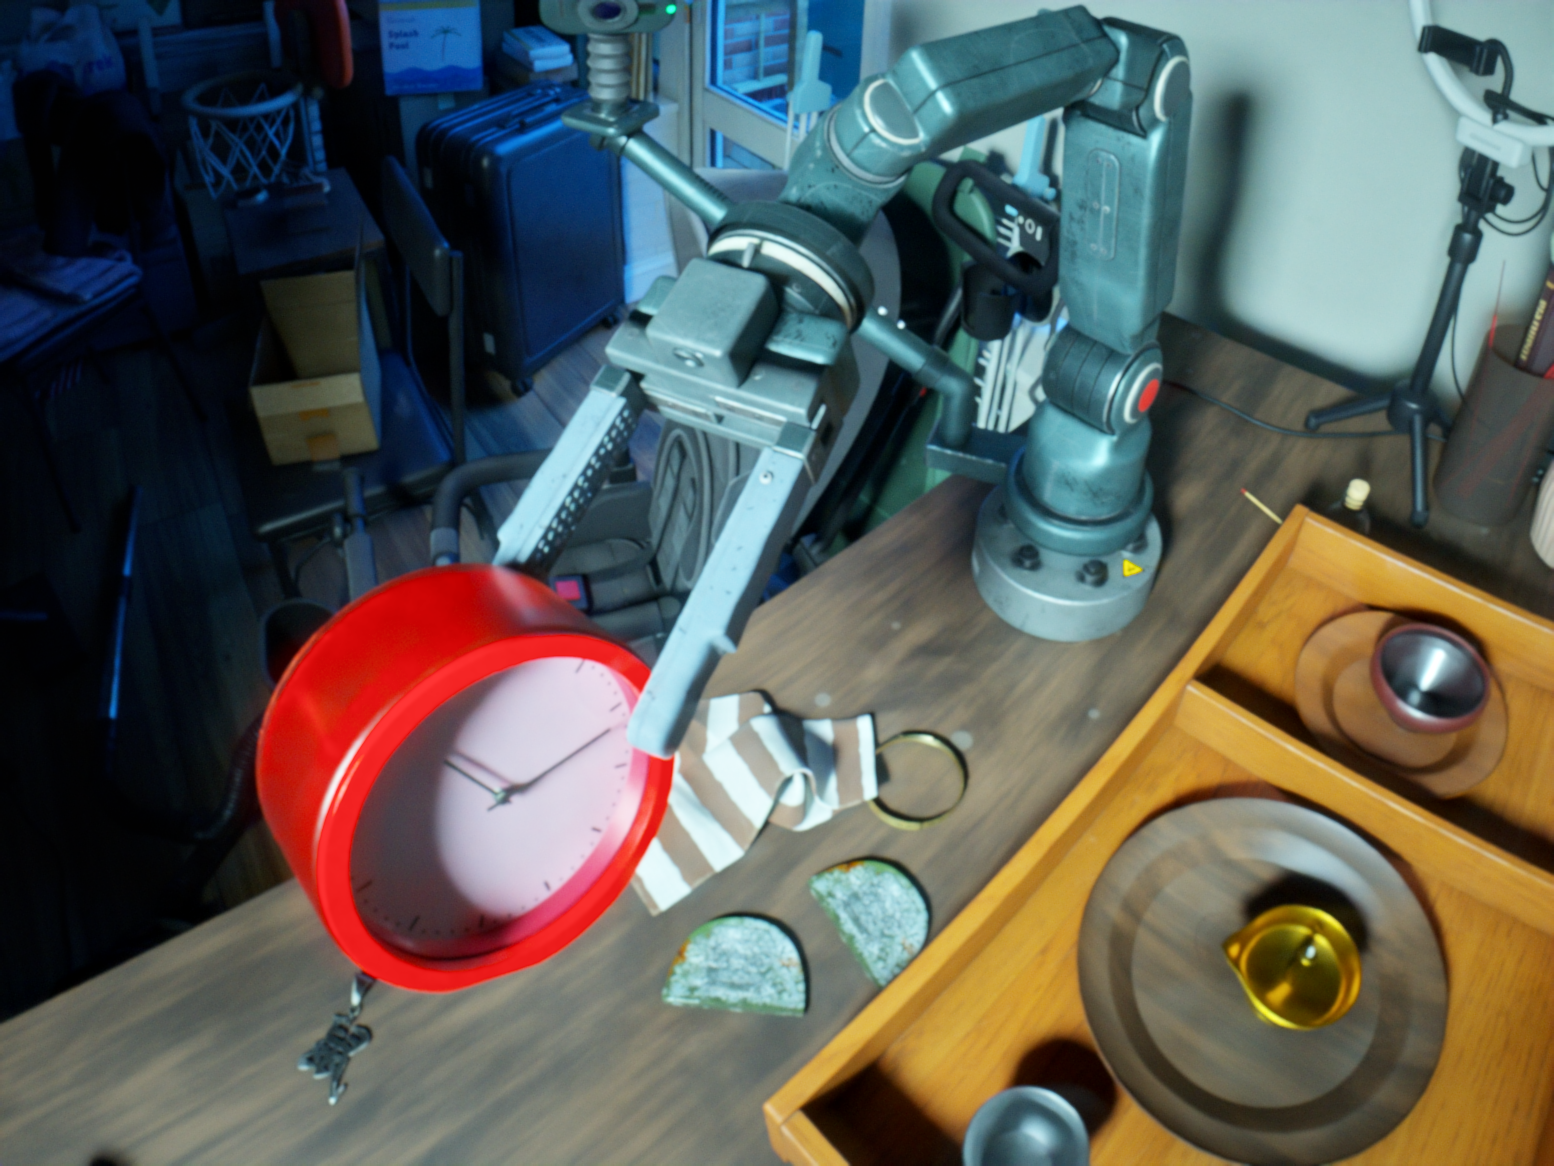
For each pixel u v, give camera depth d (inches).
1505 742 16.85
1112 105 18.05
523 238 75.59
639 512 47.16
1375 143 46.72
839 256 12.59
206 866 29.39
